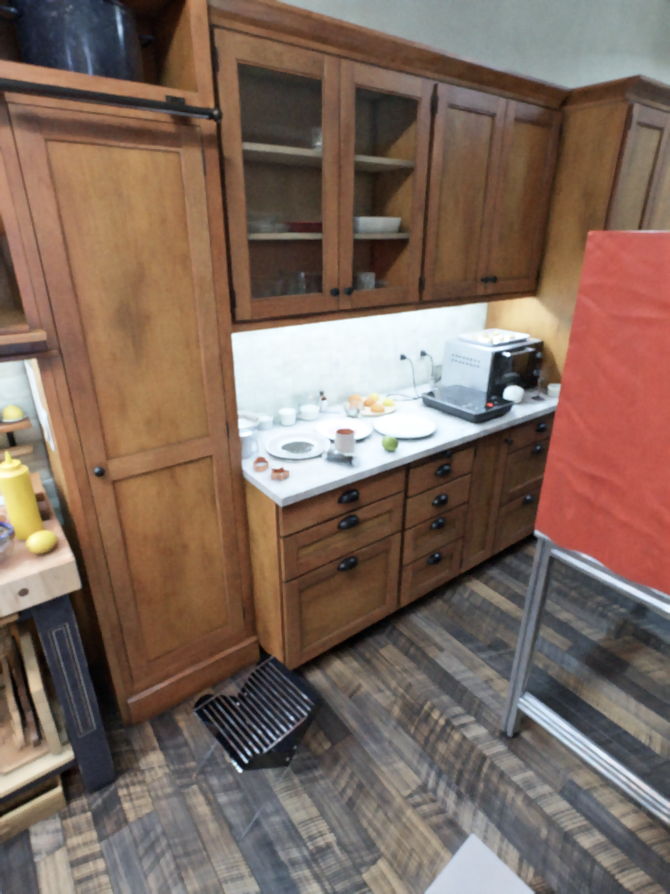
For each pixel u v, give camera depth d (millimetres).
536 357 2658
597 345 1208
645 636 2298
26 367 1576
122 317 1404
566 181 2399
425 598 2523
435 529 2215
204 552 1832
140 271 1394
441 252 2137
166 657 1873
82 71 1216
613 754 1780
